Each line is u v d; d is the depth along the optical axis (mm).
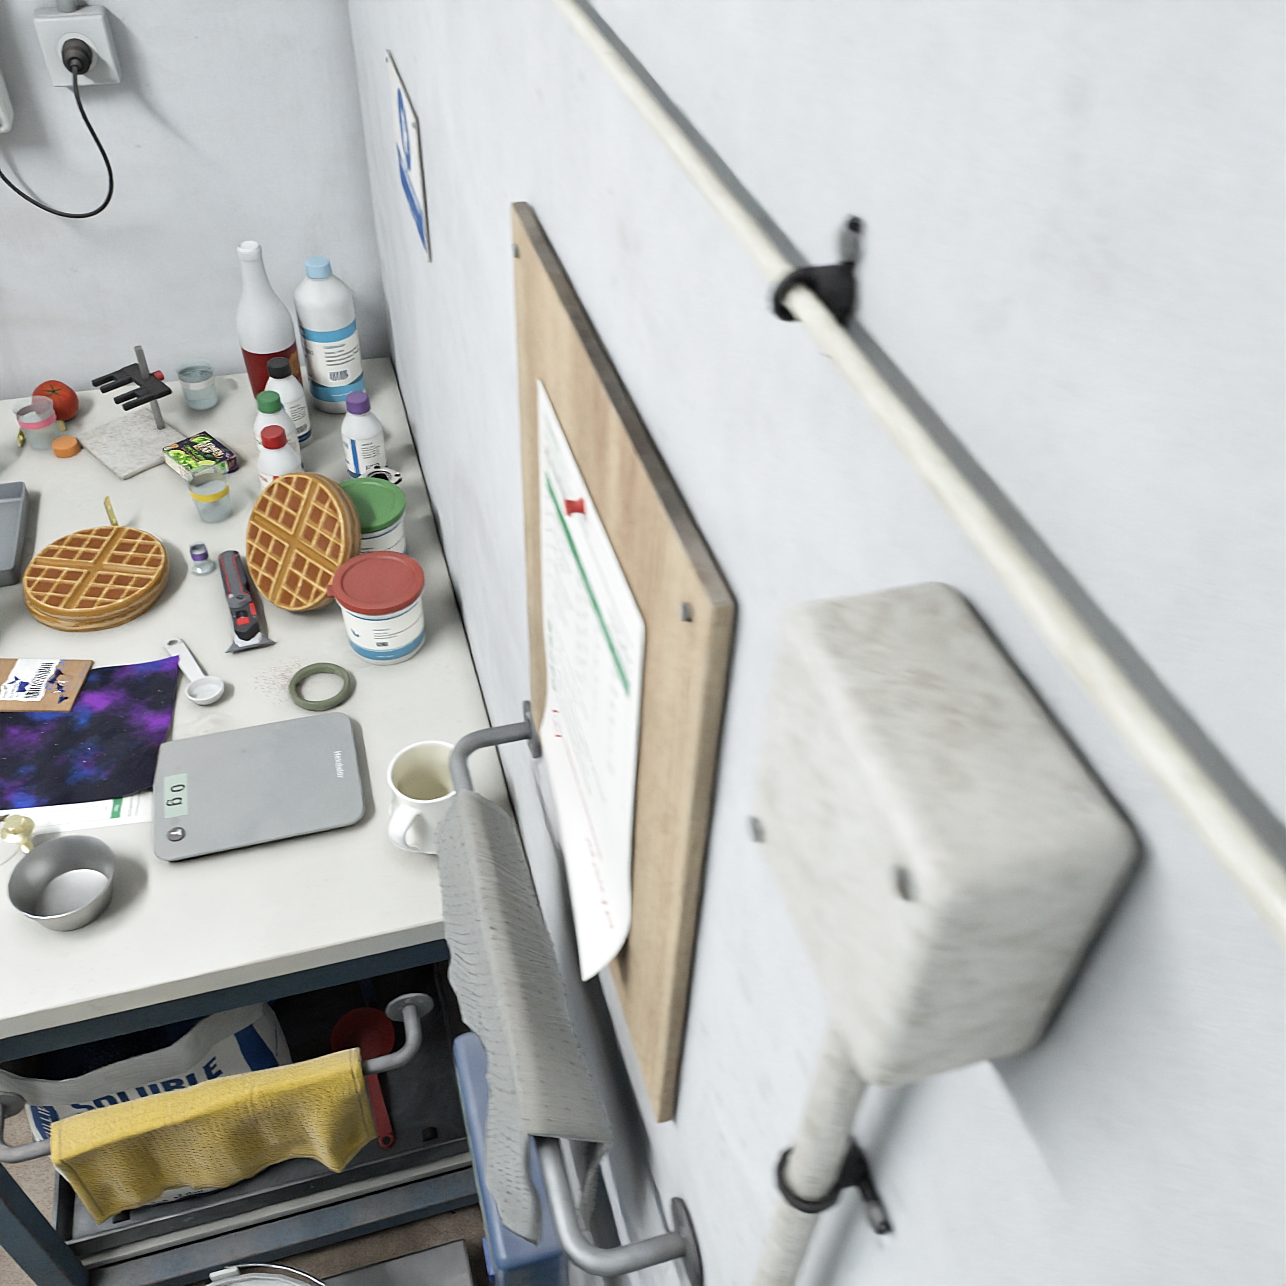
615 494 534
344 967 1353
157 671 1447
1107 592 218
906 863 216
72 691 1416
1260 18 163
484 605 1264
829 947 263
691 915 559
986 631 262
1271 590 179
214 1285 1431
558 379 614
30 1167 1844
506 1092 791
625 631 554
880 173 273
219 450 1744
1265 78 164
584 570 625
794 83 309
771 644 401
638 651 535
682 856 528
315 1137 1277
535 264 621
